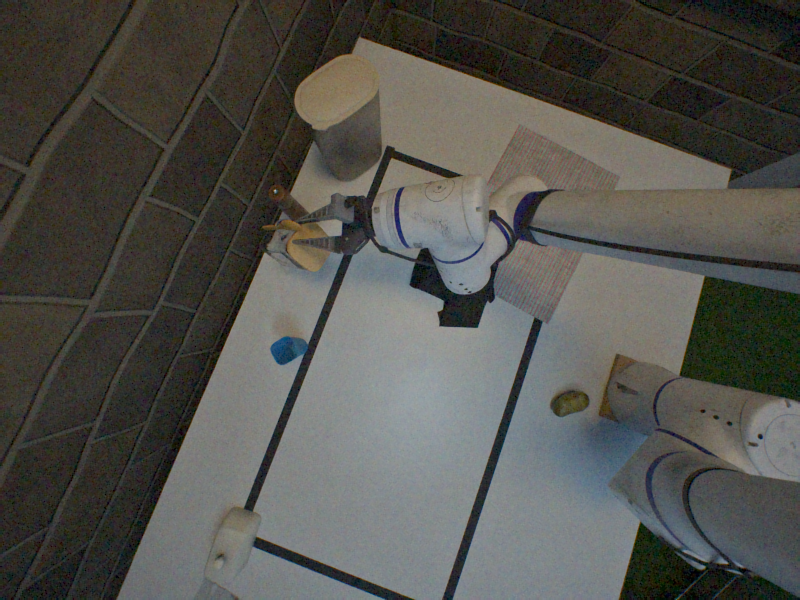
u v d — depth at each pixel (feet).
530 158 2.614
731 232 0.726
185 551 2.240
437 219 1.161
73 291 1.620
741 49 3.127
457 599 2.232
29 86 1.171
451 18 3.998
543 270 2.508
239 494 2.290
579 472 2.343
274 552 2.248
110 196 1.619
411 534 2.277
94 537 2.486
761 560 0.896
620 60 3.693
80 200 1.491
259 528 2.266
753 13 2.832
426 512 2.295
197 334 2.803
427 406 2.381
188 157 1.992
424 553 2.263
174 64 1.674
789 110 3.483
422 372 2.409
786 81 3.232
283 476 2.309
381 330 2.441
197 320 2.726
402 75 2.690
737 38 3.055
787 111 3.501
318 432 2.348
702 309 5.269
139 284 2.002
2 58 1.077
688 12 3.014
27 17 1.096
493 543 2.278
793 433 1.444
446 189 1.139
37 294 1.465
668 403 1.903
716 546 1.141
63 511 2.089
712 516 1.093
